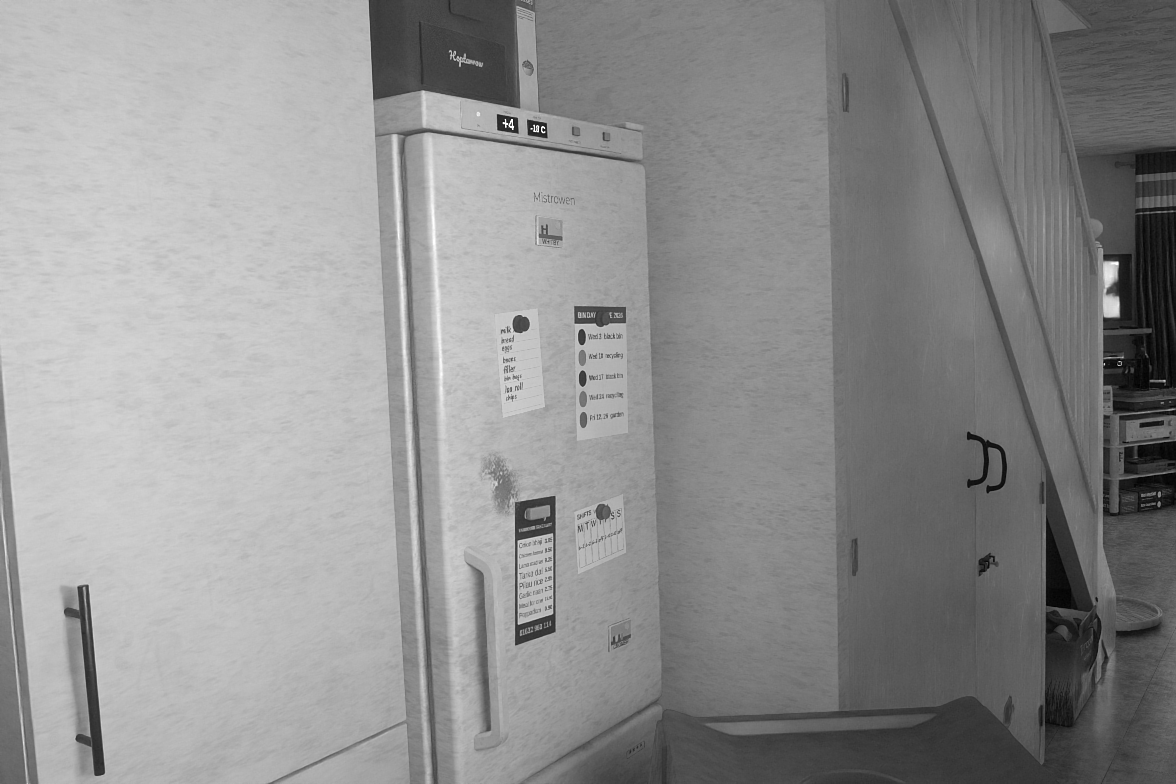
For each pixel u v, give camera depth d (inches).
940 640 92.61
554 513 65.86
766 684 75.89
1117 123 229.49
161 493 45.00
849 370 74.61
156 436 44.77
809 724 58.48
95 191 42.37
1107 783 120.37
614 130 70.89
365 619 54.53
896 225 81.93
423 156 56.79
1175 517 253.68
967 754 53.47
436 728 59.94
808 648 73.82
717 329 75.65
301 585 51.15
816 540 72.80
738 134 73.43
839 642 72.75
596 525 69.54
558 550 66.29
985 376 102.65
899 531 83.51
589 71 79.77
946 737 55.89
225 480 47.59
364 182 54.03
